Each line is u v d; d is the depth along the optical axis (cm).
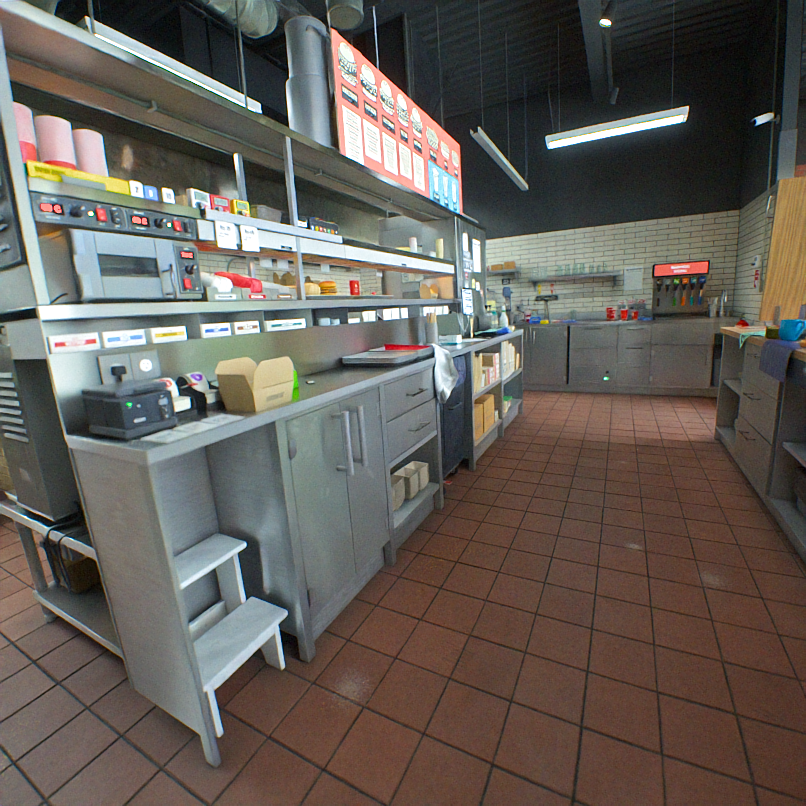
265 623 128.4
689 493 240.0
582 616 151.7
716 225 472.8
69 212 102.4
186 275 132.9
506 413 381.0
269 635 130.5
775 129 349.9
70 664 140.9
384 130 239.3
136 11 334.7
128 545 100.8
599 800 92.8
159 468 126.3
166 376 127.6
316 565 140.7
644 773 97.6
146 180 280.2
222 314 171.1
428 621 154.7
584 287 553.7
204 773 104.0
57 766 105.9
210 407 123.2
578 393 520.1
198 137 164.0
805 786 90.4
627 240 518.7
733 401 313.5
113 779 102.6
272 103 392.7
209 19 323.4
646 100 477.8
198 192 138.6
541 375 537.3
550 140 406.7
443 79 484.6
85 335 108.2
